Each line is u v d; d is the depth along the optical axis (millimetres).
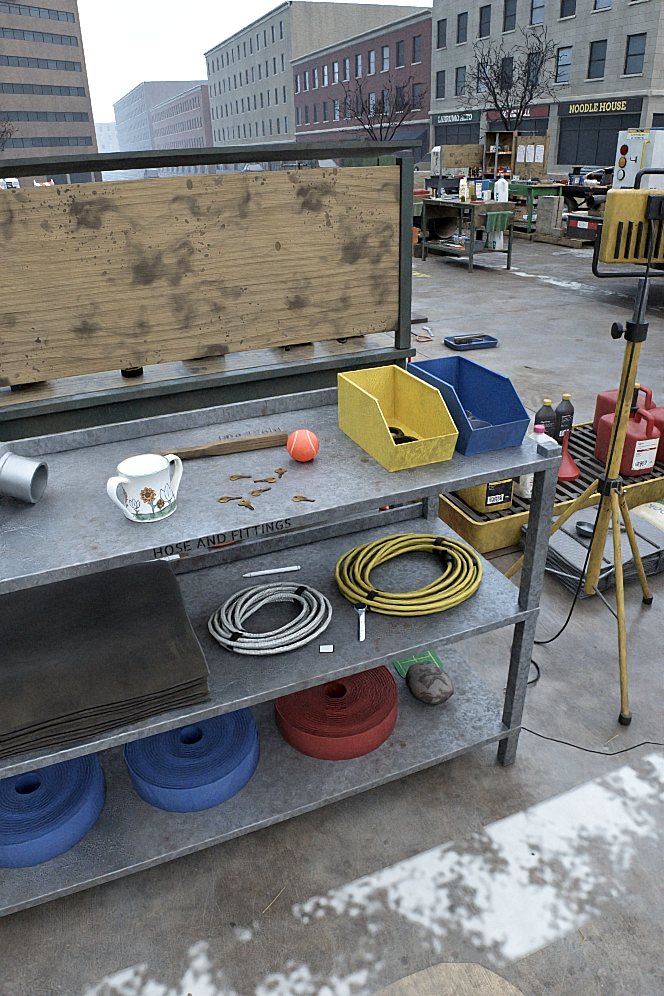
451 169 17101
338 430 1491
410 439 1382
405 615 1489
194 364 2060
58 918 1419
